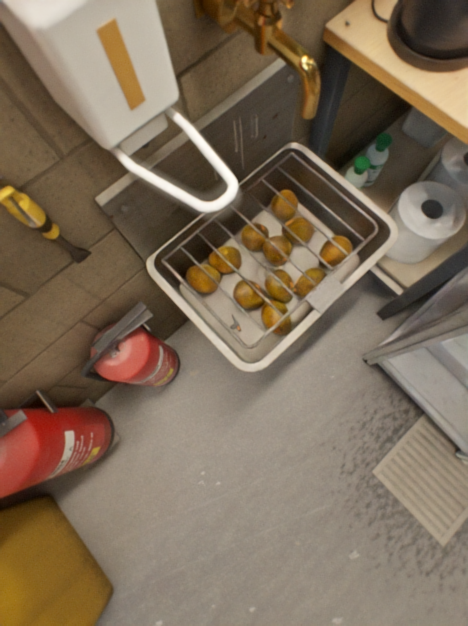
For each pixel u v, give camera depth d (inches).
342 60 28.28
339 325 56.31
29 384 35.23
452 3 21.91
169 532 49.08
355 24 26.65
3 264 21.88
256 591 47.04
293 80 27.94
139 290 37.34
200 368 55.01
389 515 49.01
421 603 46.38
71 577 42.59
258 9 16.89
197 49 20.46
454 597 46.50
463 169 42.91
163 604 46.94
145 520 49.55
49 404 36.79
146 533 49.12
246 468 51.01
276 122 30.70
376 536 48.38
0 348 27.77
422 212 44.74
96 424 43.63
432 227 40.93
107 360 34.28
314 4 24.69
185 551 48.43
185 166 26.22
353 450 51.32
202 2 18.17
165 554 48.40
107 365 34.39
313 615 46.25
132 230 27.35
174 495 50.29
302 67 16.77
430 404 47.19
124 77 13.71
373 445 51.44
